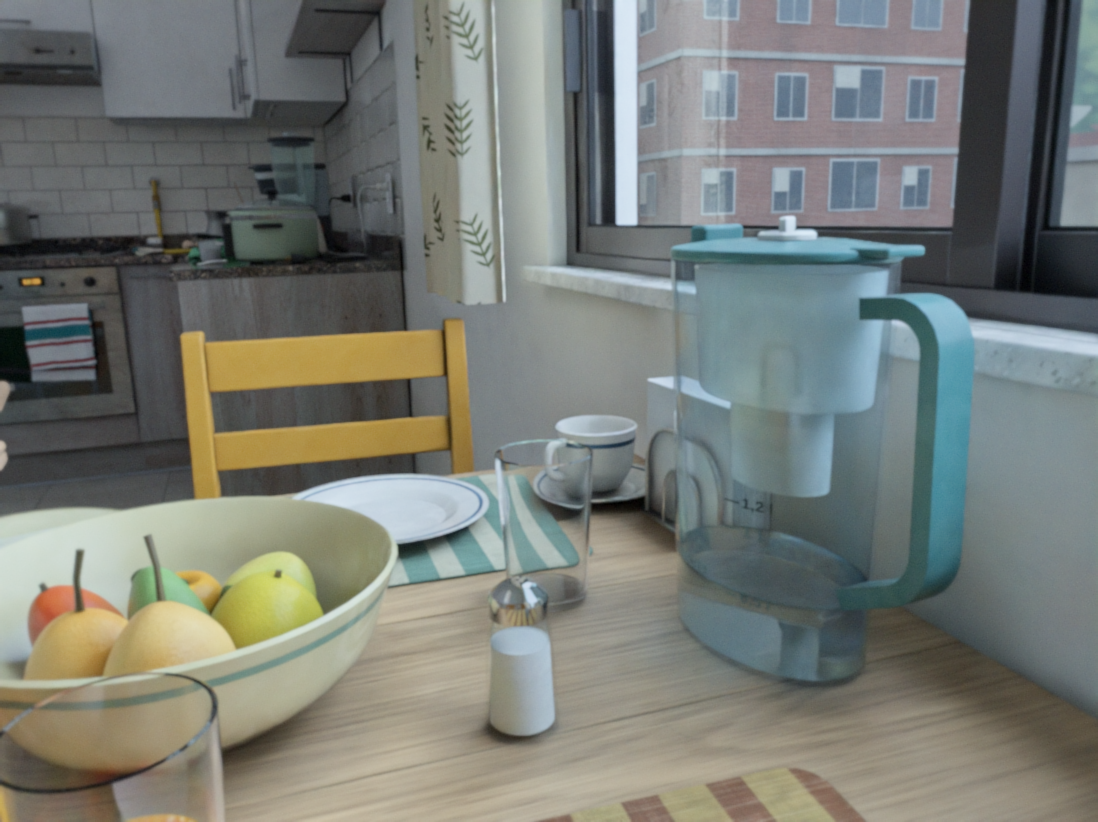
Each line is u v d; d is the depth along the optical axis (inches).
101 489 137.81
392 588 26.82
